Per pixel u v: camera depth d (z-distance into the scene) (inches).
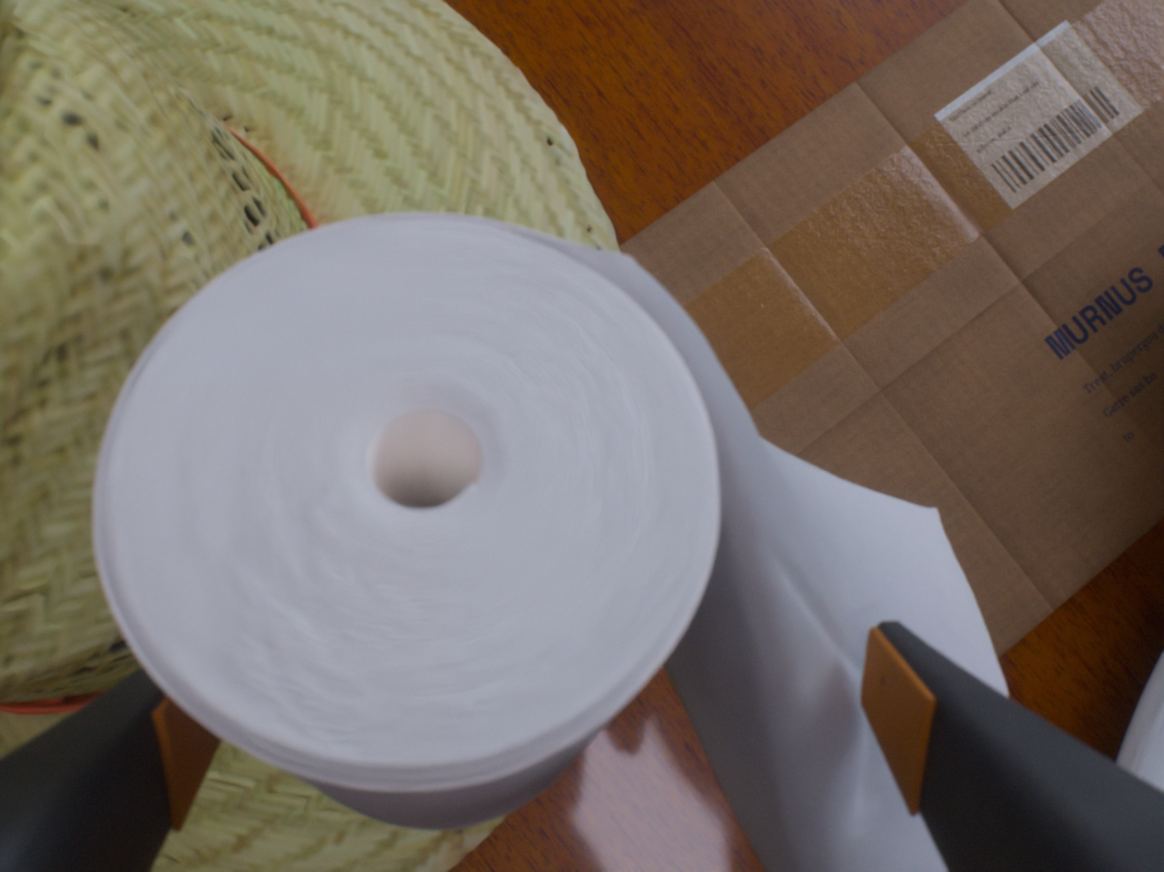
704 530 3.32
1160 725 11.60
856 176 14.23
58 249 7.00
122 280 7.52
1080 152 14.49
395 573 3.10
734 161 14.33
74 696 10.29
